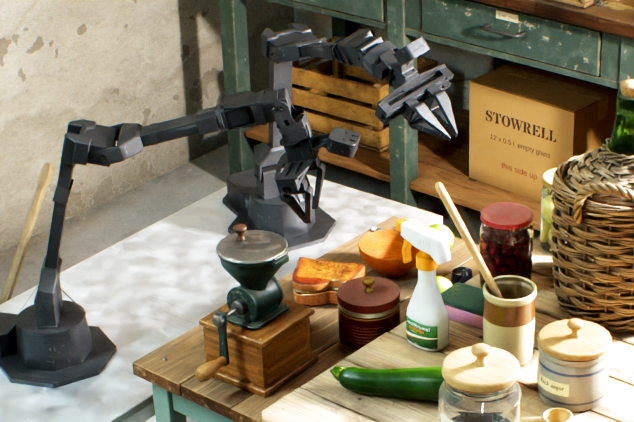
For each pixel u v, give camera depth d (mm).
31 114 4560
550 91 4303
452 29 4154
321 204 3315
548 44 3973
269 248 2407
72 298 2983
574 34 3908
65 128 4685
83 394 2686
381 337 2448
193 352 2580
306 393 2313
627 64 3843
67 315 2759
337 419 2251
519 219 2504
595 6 3861
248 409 2430
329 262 2741
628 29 3756
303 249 3138
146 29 4817
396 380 2270
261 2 5189
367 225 3225
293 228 3160
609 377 2334
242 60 4760
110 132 2607
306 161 2606
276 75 3011
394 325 2548
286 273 3052
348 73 5019
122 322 2899
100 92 4752
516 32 4023
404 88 2623
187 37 4971
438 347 2401
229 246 2416
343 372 2300
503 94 4320
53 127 4645
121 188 4956
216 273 3058
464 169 4584
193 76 5052
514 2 3942
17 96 4495
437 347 2401
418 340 2406
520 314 2314
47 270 2681
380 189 4947
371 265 2759
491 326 2335
